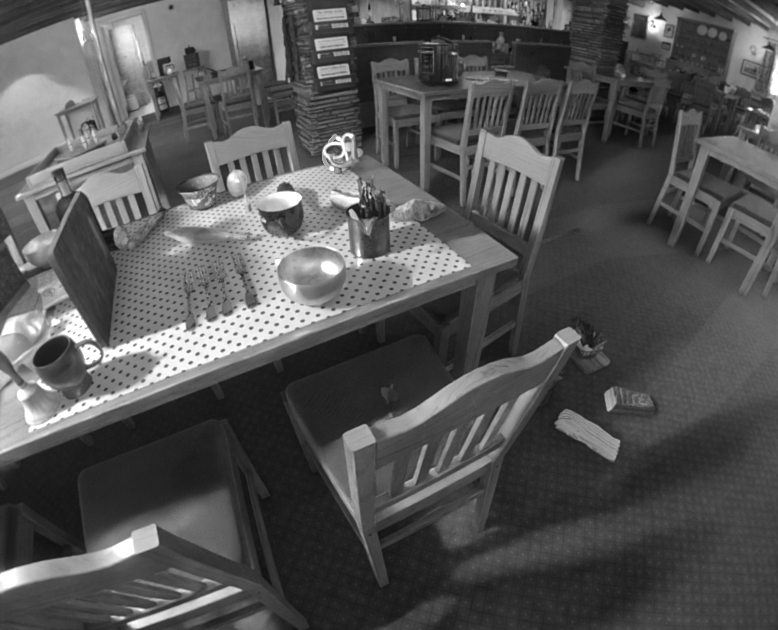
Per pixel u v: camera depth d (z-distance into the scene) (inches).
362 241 32.81
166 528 27.17
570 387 58.59
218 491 30.32
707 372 58.44
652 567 37.33
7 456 20.16
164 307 30.39
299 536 43.89
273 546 42.89
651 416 53.24
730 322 67.40
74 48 178.48
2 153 188.25
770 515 38.29
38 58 168.96
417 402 36.08
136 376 24.87
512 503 45.85
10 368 19.58
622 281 78.28
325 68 118.09
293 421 41.56
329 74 119.45
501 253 34.13
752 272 69.71
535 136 107.17
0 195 165.19
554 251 87.09
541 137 102.11
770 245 63.67
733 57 236.19
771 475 42.54
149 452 32.81
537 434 52.96
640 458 48.38
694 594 33.74
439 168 105.34
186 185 43.41
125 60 269.43
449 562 41.06
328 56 114.50
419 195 43.29
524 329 68.58
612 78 135.00
